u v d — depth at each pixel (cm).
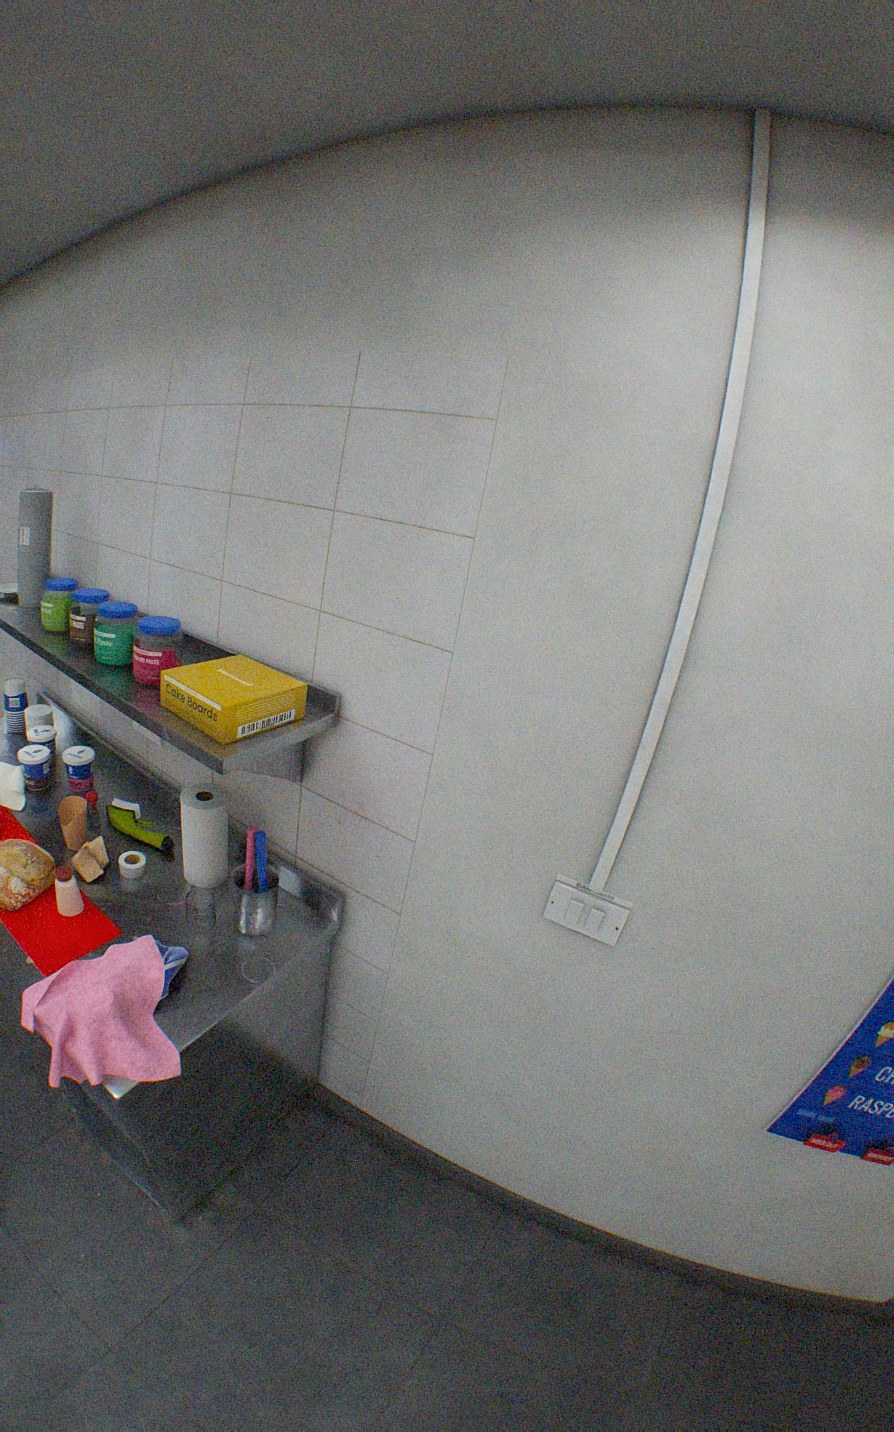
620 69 52.3
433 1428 55.3
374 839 113.3
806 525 65.8
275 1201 112.1
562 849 93.1
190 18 46.1
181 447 121.2
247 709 91.2
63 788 141.9
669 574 76.8
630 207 66.3
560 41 49.2
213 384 112.9
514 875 98.7
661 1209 95.8
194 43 52.3
